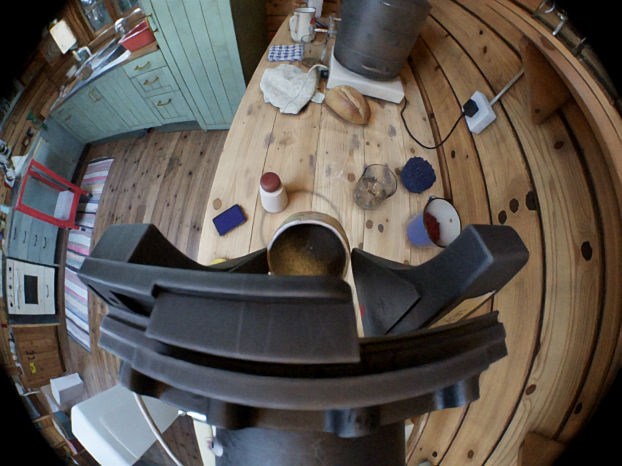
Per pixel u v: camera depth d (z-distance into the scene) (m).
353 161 0.520
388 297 0.080
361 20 0.315
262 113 0.537
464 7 0.218
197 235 1.237
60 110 0.537
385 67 0.447
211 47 0.652
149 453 0.688
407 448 0.362
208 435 0.299
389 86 0.521
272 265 0.137
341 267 0.142
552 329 0.135
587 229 0.093
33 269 0.577
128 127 1.140
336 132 0.536
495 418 0.162
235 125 0.523
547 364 0.115
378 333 0.089
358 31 0.353
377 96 0.558
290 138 0.522
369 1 0.249
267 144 0.514
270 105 0.545
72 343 0.857
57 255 1.004
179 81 0.832
